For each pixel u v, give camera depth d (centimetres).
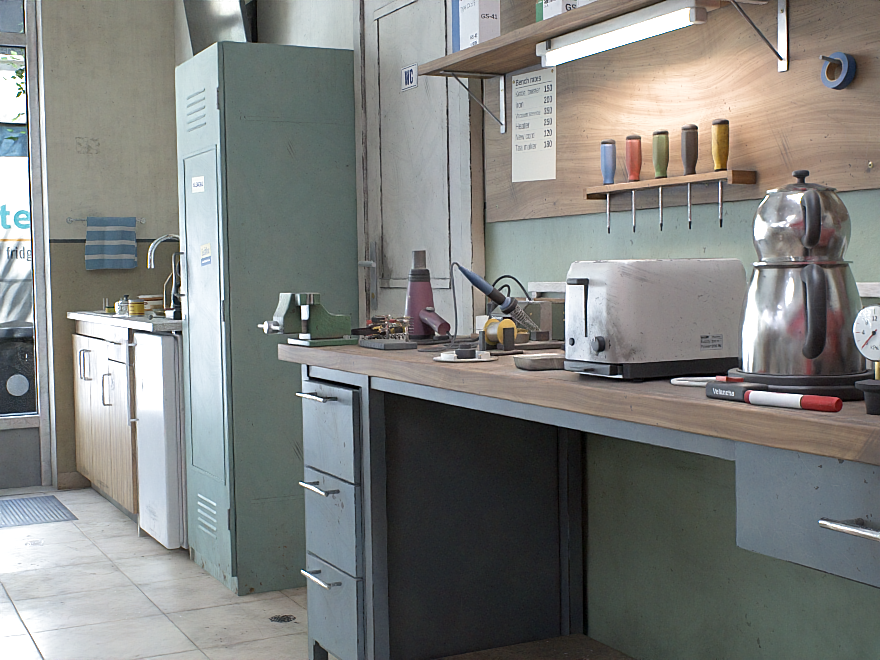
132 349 484.3
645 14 234.3
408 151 366.3
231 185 389.6
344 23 415.4
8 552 464.5
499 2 299.2
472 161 329.2
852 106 208.6
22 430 606.7
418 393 241.9
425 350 257.8
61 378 596.8
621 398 170.0
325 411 282.5
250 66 390.9
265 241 395.4
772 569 234.6
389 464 270.7
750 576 240.3
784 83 223.1
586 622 294.2
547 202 298.2
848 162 209.9
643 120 262.0
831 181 213.6
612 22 244.2
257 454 396.9
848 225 156.9
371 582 265.9
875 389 137.3
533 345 259.0
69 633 357.7
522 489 286.5
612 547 283.0
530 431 286.9
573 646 280.1
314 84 401.0
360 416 267.9
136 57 607.4
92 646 344.7
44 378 608.6
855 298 156.3
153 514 463.8
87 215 599.5
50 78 589.2
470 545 280.7
